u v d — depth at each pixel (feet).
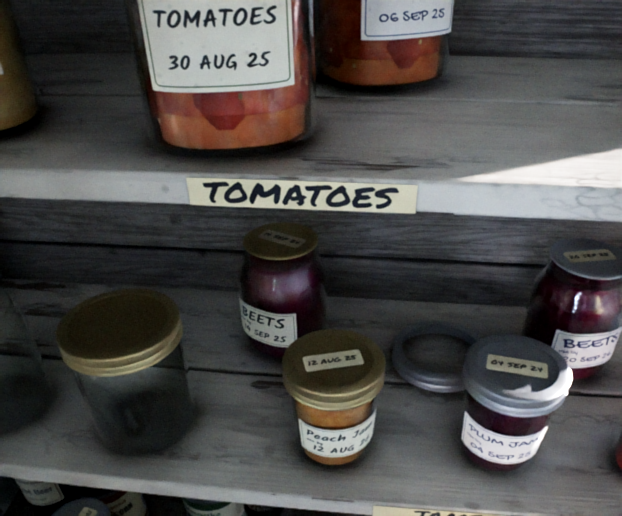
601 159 0.954
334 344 1.444
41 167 0.961
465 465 1.499
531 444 1.378
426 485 1.450
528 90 1.299
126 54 1.675
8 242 2.320
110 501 2.259
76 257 2.316
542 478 1.457
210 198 0.945
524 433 1.357
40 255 2.332
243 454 1.543
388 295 2.248
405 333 1.878
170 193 0.950
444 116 1.147
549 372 1.344
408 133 1.066
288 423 1.634
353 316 2.047
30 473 1.517
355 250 2.143
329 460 1.476
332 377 1.345
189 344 1.931
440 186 0.888
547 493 1.419
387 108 1.194
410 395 1.718
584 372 1.720
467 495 1.422
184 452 1.550
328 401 1.297
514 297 2.185
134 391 1.748
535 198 0.880
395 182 0.895
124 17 1.737
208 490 1.458
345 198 0.917
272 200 0.934
